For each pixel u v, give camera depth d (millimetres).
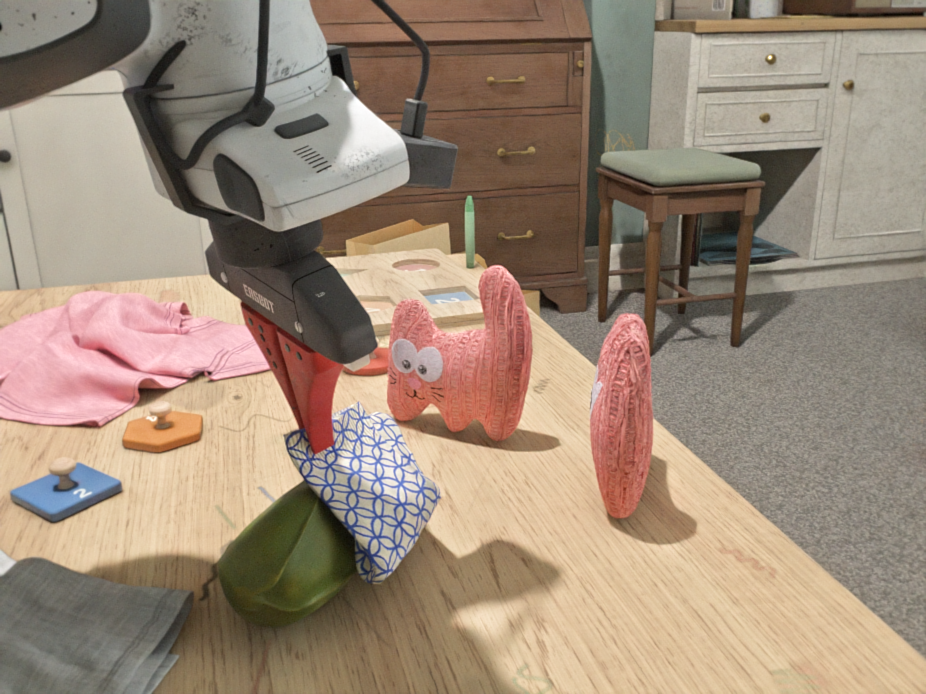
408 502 502
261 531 461
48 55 317
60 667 434
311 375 437
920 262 2918
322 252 2352
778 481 1680
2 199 2138
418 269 1129
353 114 370
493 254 2515
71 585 481
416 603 498
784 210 2863
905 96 2670
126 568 533
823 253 2778
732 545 548
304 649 463
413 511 502
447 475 635
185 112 358
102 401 754
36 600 467
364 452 513
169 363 808
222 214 397
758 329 2480
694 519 576
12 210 2152
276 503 485
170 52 345
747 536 557
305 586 454
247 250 409
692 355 2300
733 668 445
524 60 2356
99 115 2139
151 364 821
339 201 347
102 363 825
